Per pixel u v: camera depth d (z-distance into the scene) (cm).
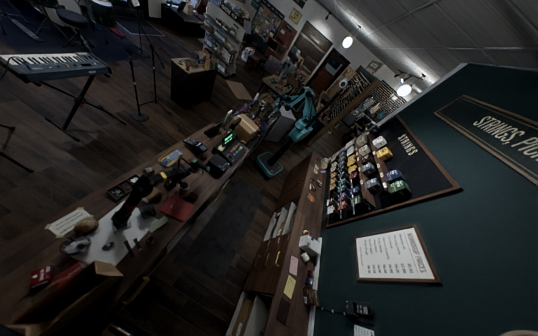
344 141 692.6
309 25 702.0
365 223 142.1
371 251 120.3
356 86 426.8
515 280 64.3
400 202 125.0
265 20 741.0
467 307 69.7
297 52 775.3
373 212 139.2
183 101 294.9
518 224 72.5
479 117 116.6
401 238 108.7
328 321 114.8
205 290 170.5
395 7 179.7
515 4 80.8
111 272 78.4
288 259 146.2
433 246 92.6
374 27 315.0
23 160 156.2
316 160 282.1
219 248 200.0
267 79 418.5
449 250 85.9
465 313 69.1
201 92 319.2
